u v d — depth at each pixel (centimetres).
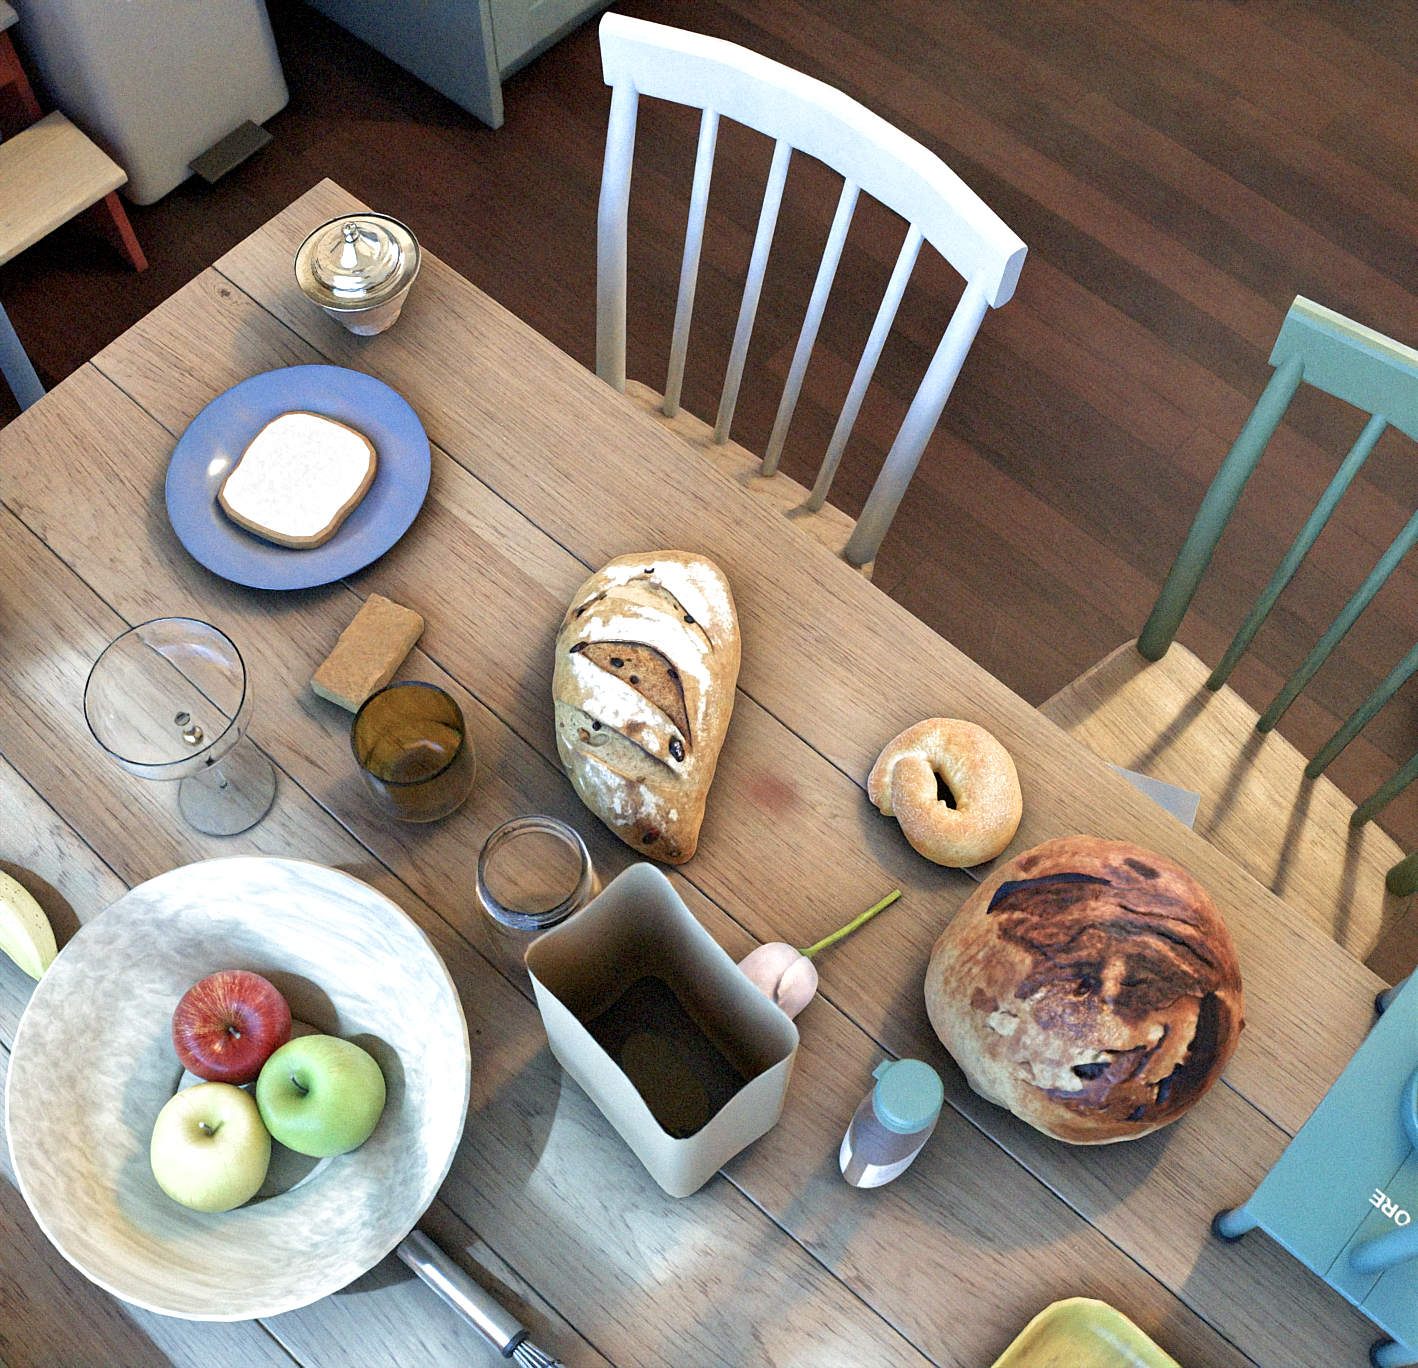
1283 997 112.1
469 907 114.8
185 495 127.3
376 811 117.9
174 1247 101.1
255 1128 101.6
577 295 232.1
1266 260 235.8
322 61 252.6
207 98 232.6
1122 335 229.5
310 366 132.3
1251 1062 110.2
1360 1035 110.9
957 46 254.1
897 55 253.1
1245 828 149.6
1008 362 227.3
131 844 116.7
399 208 239.2
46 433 131.9
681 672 114.4
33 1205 97.4
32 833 117.1
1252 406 224.5
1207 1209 106.0
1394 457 221.1
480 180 241.5
